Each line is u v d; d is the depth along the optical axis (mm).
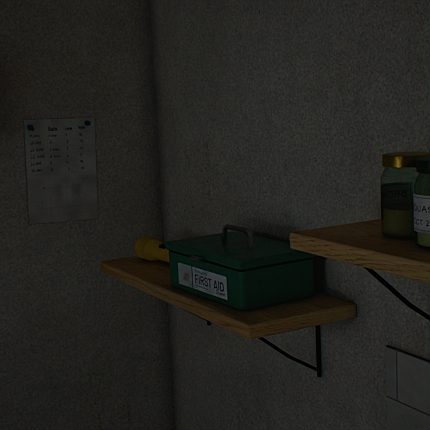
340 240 1038
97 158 1785
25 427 1777
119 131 1801
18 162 1707
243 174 1537
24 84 1696
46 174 1735
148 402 1905
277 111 1414
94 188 1787
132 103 1807
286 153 1405
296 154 1379
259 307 1279
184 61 1689
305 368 1431
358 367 1299
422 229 949
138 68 1805
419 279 900
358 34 1206
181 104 1723
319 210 1341
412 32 1109
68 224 1771
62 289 1781
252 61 1464
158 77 1804
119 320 1850
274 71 1407
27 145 1710
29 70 1697
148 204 1851
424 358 1163
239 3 1479
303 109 1347
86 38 1744
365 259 978
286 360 1482
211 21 1574
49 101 1723
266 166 1464
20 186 1715
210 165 1644
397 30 1133
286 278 1298
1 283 1719
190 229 1754
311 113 1329
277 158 1431
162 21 1755
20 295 1740
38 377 1778
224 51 1545
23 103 1699
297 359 1364
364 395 1294
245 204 1543
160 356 1906
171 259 1436
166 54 1757
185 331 1834
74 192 1767
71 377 1812
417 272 902
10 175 1703
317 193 1340
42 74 1710
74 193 1768
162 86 1791
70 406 1819
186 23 1662
